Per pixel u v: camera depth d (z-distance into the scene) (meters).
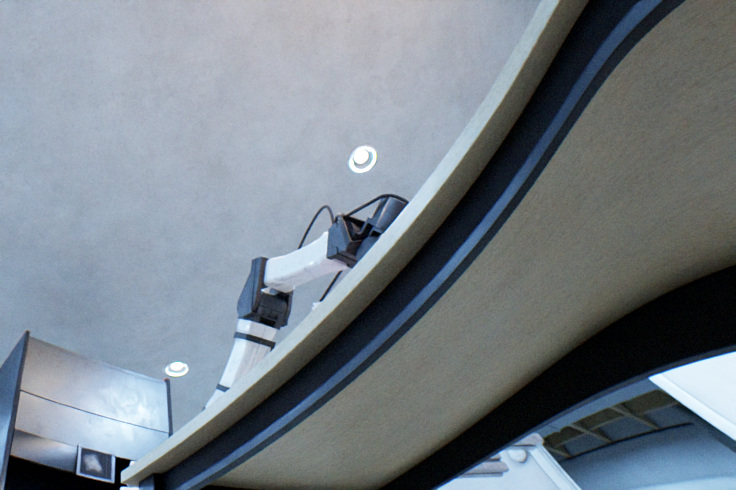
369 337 0.492
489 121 0.426
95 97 2.205
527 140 0.400
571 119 0.358
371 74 2.138
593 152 0.441
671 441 3.586
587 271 0.523
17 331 2.807
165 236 2.499
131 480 0.697
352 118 2.226
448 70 2.118
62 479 1.884
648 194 0.467
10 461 1.855
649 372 0.528
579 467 3.888
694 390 2.452
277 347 0.577
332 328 0.536
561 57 0.385
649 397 3.571
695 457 3.498
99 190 2.394
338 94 2.180
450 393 0.625
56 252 2.551
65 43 2.110
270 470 0.692
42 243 2.530
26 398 1.750
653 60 0.392
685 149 0.438
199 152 2.305
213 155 2.311
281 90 2.178
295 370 0.567
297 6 2.026
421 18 2.024
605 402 3.109
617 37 0.330
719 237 0.495
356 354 0.495
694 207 0.475
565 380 0.590
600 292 0.543
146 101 2.209
